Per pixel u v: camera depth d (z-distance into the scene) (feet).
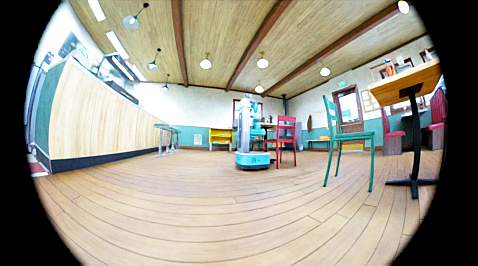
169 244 0.778
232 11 5.479
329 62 8.936
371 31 3.324
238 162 5.629
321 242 0.723
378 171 2.090
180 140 14.629
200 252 0.776
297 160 7.586
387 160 2.631
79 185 0.764
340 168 3.950
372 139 1.613
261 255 0.762
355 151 8.213
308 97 15.763
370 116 6.898
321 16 4.531
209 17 5.891
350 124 9.396
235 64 11.537
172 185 2.748
